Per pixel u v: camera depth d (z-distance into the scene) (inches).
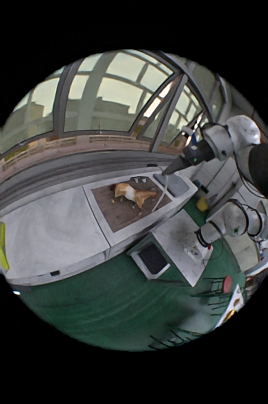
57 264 7.99
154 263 29.93
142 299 24.77
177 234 20.27
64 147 45.01
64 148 45.53
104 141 64.49
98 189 19.51
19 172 7.78
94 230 13.70
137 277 32.13
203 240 14.31
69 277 22.96
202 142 6.02
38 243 8.26
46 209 12.41
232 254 47.24
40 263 6.52
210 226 13.47
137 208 19.19
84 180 19.60
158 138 24.88
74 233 12.17
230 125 2.95
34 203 11.74
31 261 5.65
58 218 12.53
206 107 19.18
